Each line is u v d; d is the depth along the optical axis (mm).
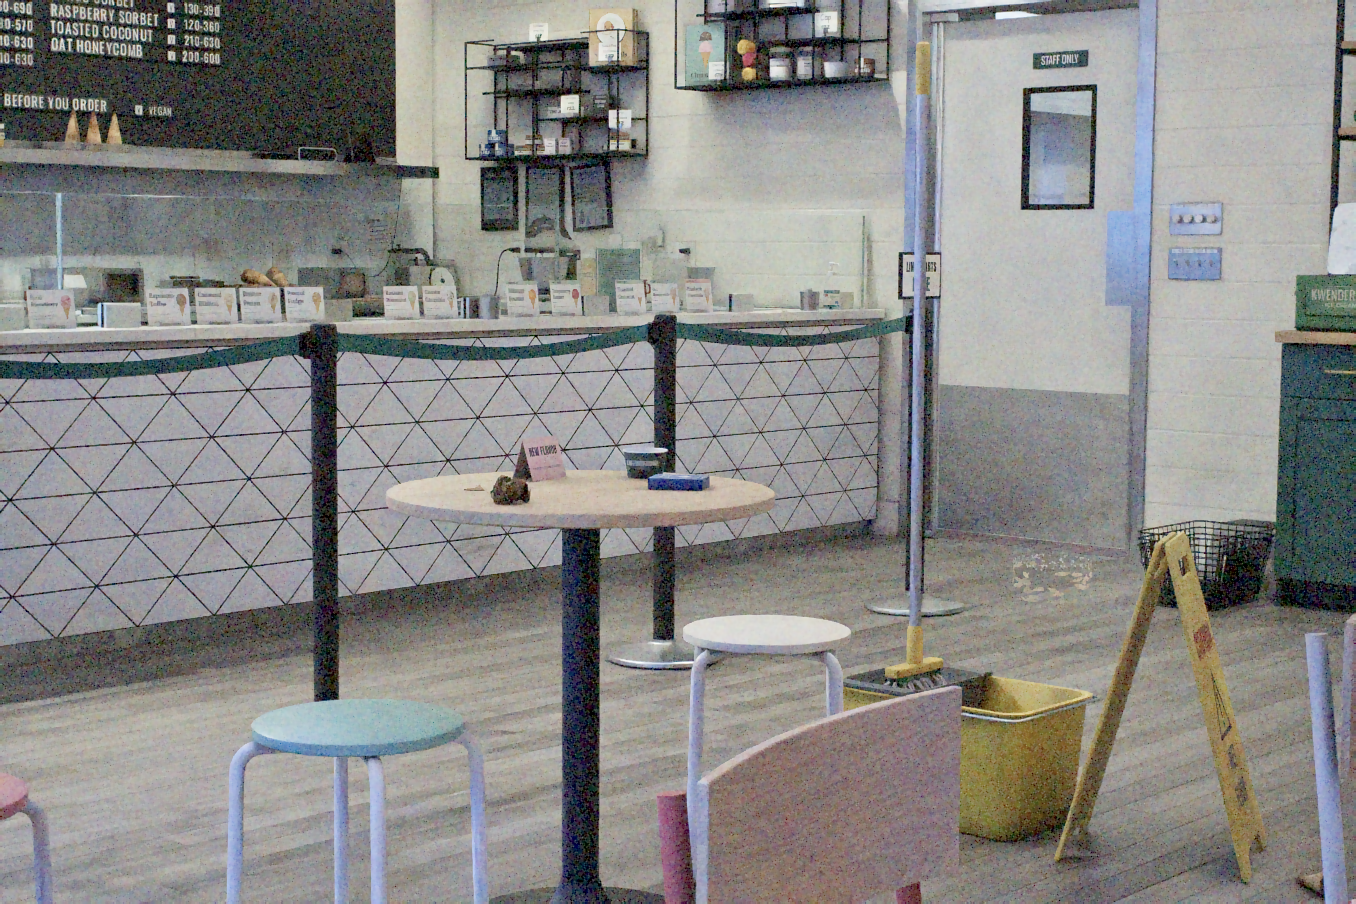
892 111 8590
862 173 8709
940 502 8647
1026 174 8280
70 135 8753
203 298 6308
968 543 8530
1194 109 7709
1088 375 8155
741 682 5753
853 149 8731
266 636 6388
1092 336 8132
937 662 4505
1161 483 7897
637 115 9509
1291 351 6942
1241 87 7583
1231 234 7645
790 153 8949
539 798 4523
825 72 8594
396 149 10251
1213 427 7742
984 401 8475
